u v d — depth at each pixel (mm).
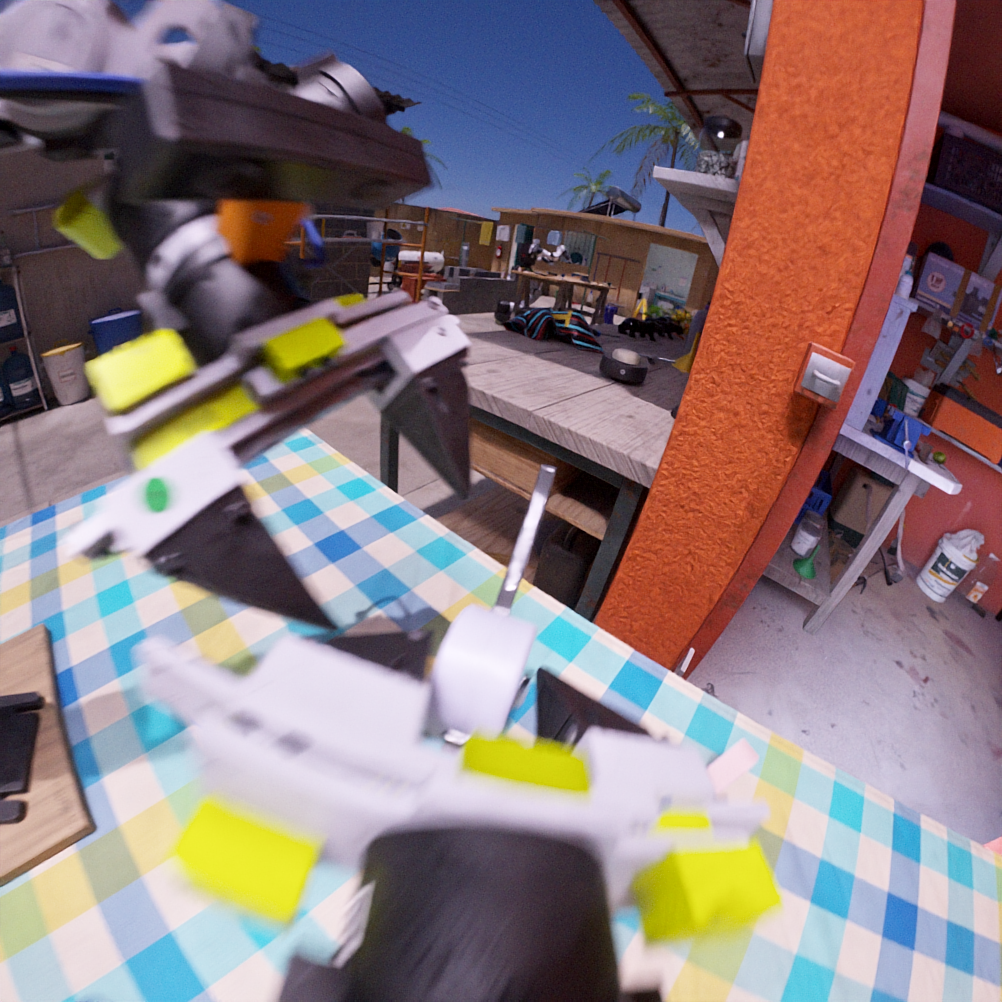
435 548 546
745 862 67
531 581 1135
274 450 688
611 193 9672
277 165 85
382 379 185
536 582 1030
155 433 106
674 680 415
